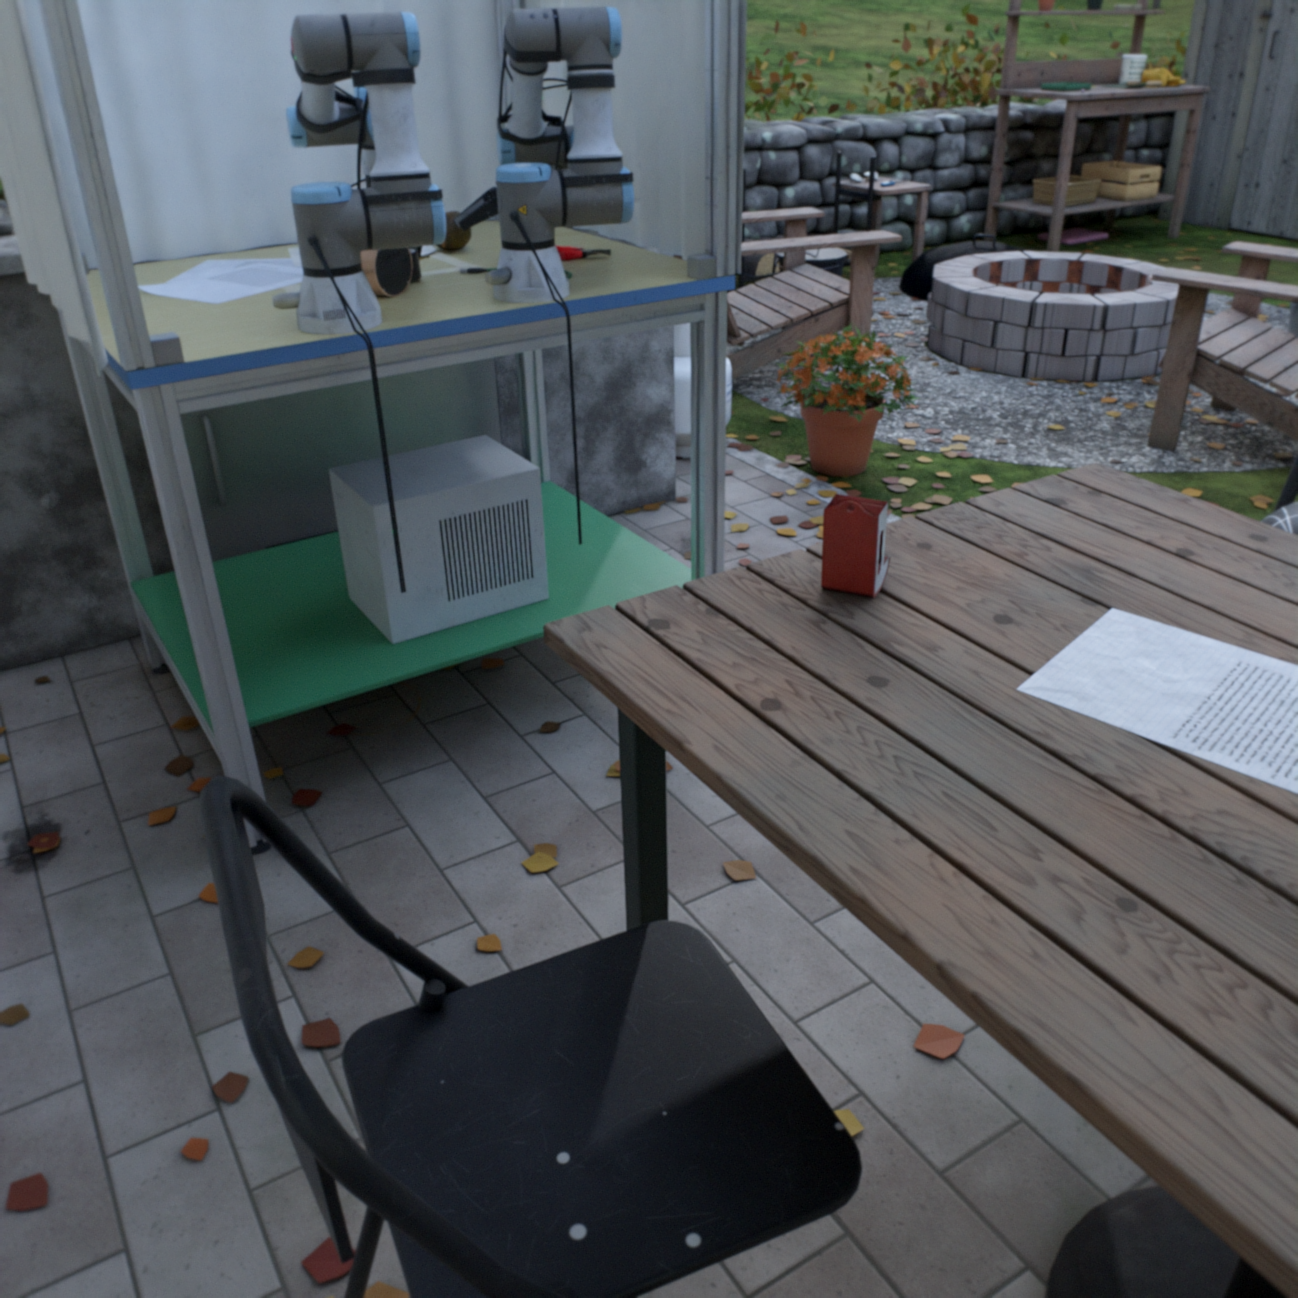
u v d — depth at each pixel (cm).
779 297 444.5
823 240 406.1
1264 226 710.5
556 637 118.4
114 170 221.0
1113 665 111.1
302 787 220.3
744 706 107.0
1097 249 679.3
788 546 313.8
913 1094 156.3
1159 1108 66.7
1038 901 82.4
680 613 122.0
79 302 163.3
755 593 125.8
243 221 237.3
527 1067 105.0
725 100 193.4
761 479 357.8
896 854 87.2
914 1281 133.1
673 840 204.9
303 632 225.1
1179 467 362.0
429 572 218.4
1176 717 102.9
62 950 182.6
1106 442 383.0
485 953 181.2
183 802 216.8
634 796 124.9
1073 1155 147.4
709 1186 94.0
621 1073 104.2
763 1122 99.4
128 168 222.5
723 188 199.1
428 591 219.9
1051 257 507.4
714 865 198.8
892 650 114.4
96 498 256.7
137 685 254.7
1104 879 84.3
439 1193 93.8
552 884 195.2
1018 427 397.4
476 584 225.1
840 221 645.7
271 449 271.4
